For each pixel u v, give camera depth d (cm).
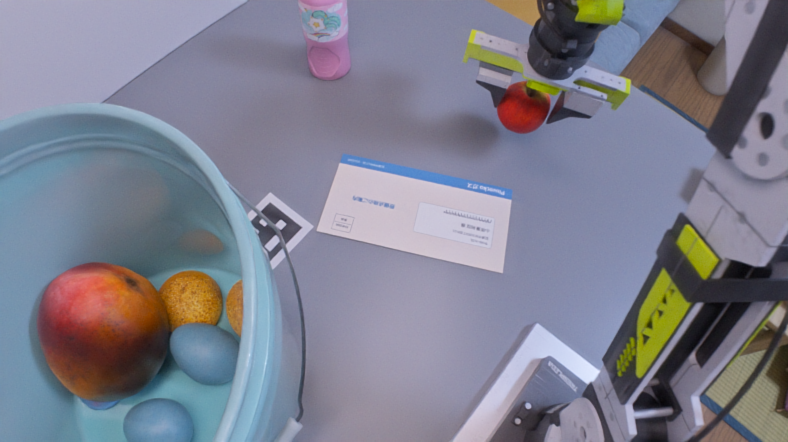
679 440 27.7
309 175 57.9
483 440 43.1
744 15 16.1
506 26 72.6
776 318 96.1
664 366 29.8
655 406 30.4
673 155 61.6
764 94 15.5
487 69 48.6
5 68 47.4
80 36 53.6
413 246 53.6
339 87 65.0
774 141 15.1
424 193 56.9
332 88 64.8
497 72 48.6
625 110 65.1
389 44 69.4
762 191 16.3
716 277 19.4
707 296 20.1
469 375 47.2
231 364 42.2
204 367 40.6
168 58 67.2
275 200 56.1
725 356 24.0
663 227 56.1
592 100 46.3
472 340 48.9
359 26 71.2
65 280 35.8
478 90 65.6
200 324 43.1
